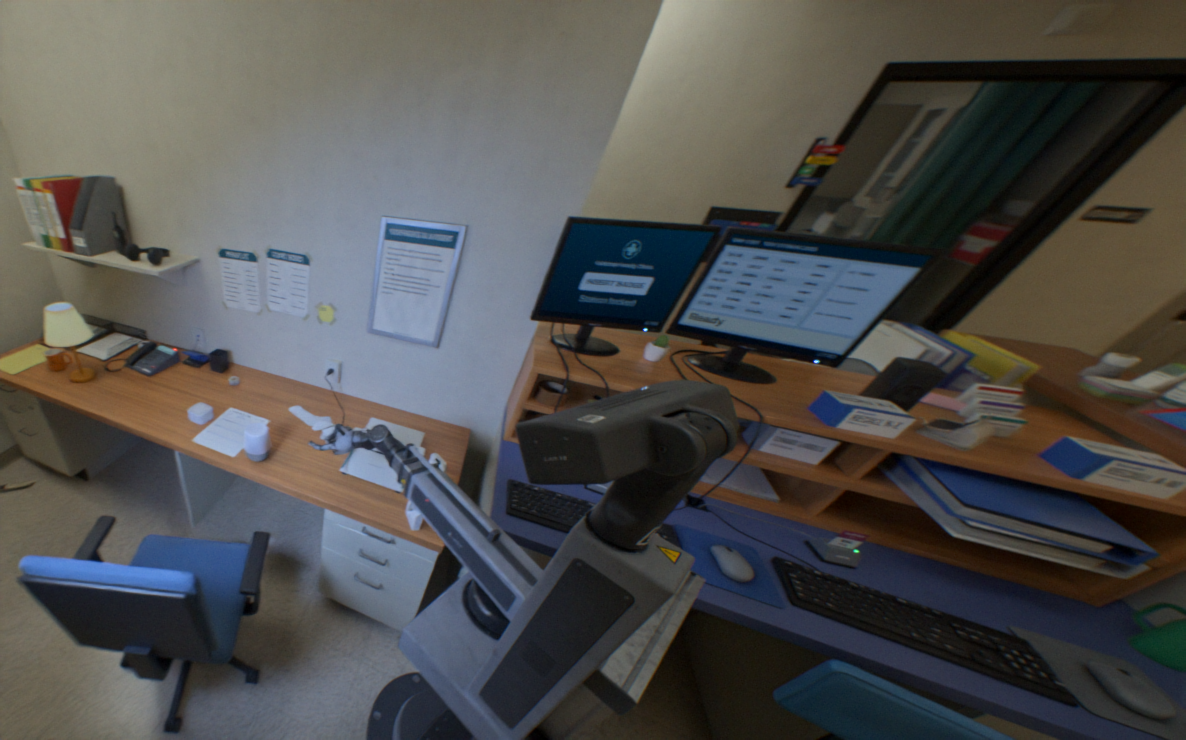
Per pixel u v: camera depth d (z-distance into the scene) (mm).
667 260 1217
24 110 1945
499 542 899
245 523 2237
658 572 452
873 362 1373
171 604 907
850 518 1186
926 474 1031
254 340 2067
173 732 1437
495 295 1462
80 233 1826
